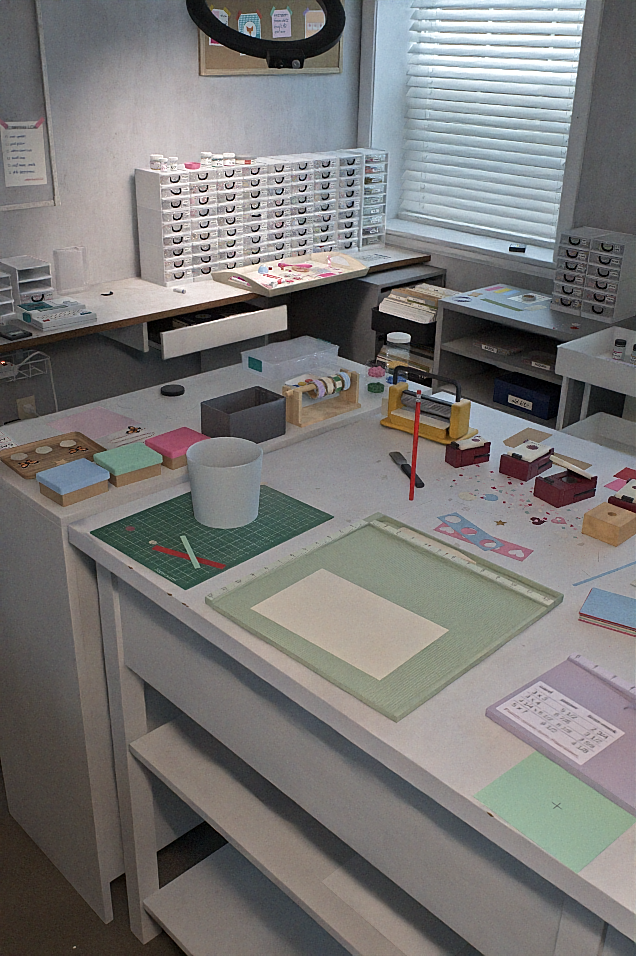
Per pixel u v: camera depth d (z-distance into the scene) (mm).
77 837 1814
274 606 1219
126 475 1548
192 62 3413
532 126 3716
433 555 1348
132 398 1917
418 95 4060
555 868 872
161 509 1473
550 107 3624
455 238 3937
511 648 1165
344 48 3888
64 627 1559
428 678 1091
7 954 1779
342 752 1141
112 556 1350
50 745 1775
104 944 1803
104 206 3357
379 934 1262
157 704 1740
